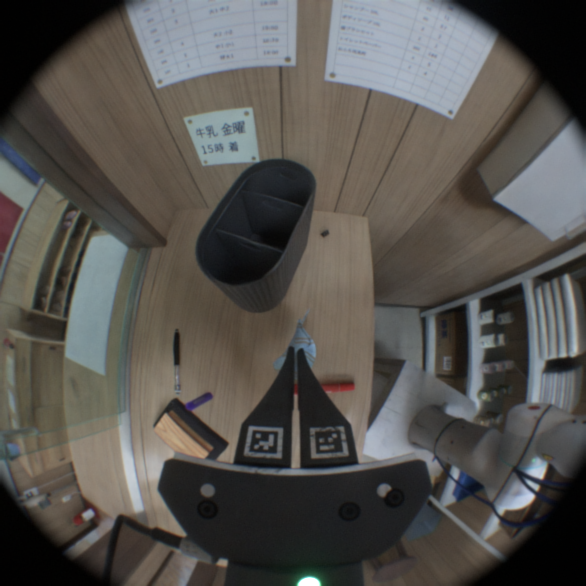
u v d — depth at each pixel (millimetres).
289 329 406
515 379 636
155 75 129
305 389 111
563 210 118
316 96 197
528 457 97
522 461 104
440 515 641
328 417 90
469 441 257
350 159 312
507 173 160
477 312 827
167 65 119
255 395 374
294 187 349
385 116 207
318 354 394
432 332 1219
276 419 90
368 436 473
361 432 351
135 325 405
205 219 472
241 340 401
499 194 193
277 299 375
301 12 68
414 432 450
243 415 363
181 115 216
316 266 439
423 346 1293
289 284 416
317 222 467
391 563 345
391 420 483
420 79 125
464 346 979
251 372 385
